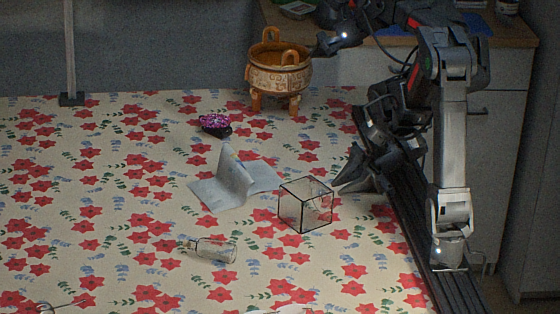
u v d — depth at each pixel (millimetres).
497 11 3211
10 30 3419
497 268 3641
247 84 3598
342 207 2240
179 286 2011
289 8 3140
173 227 2172
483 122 3252
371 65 3117
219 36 3491
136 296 1985
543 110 3150
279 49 2587
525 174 3334
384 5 2220
